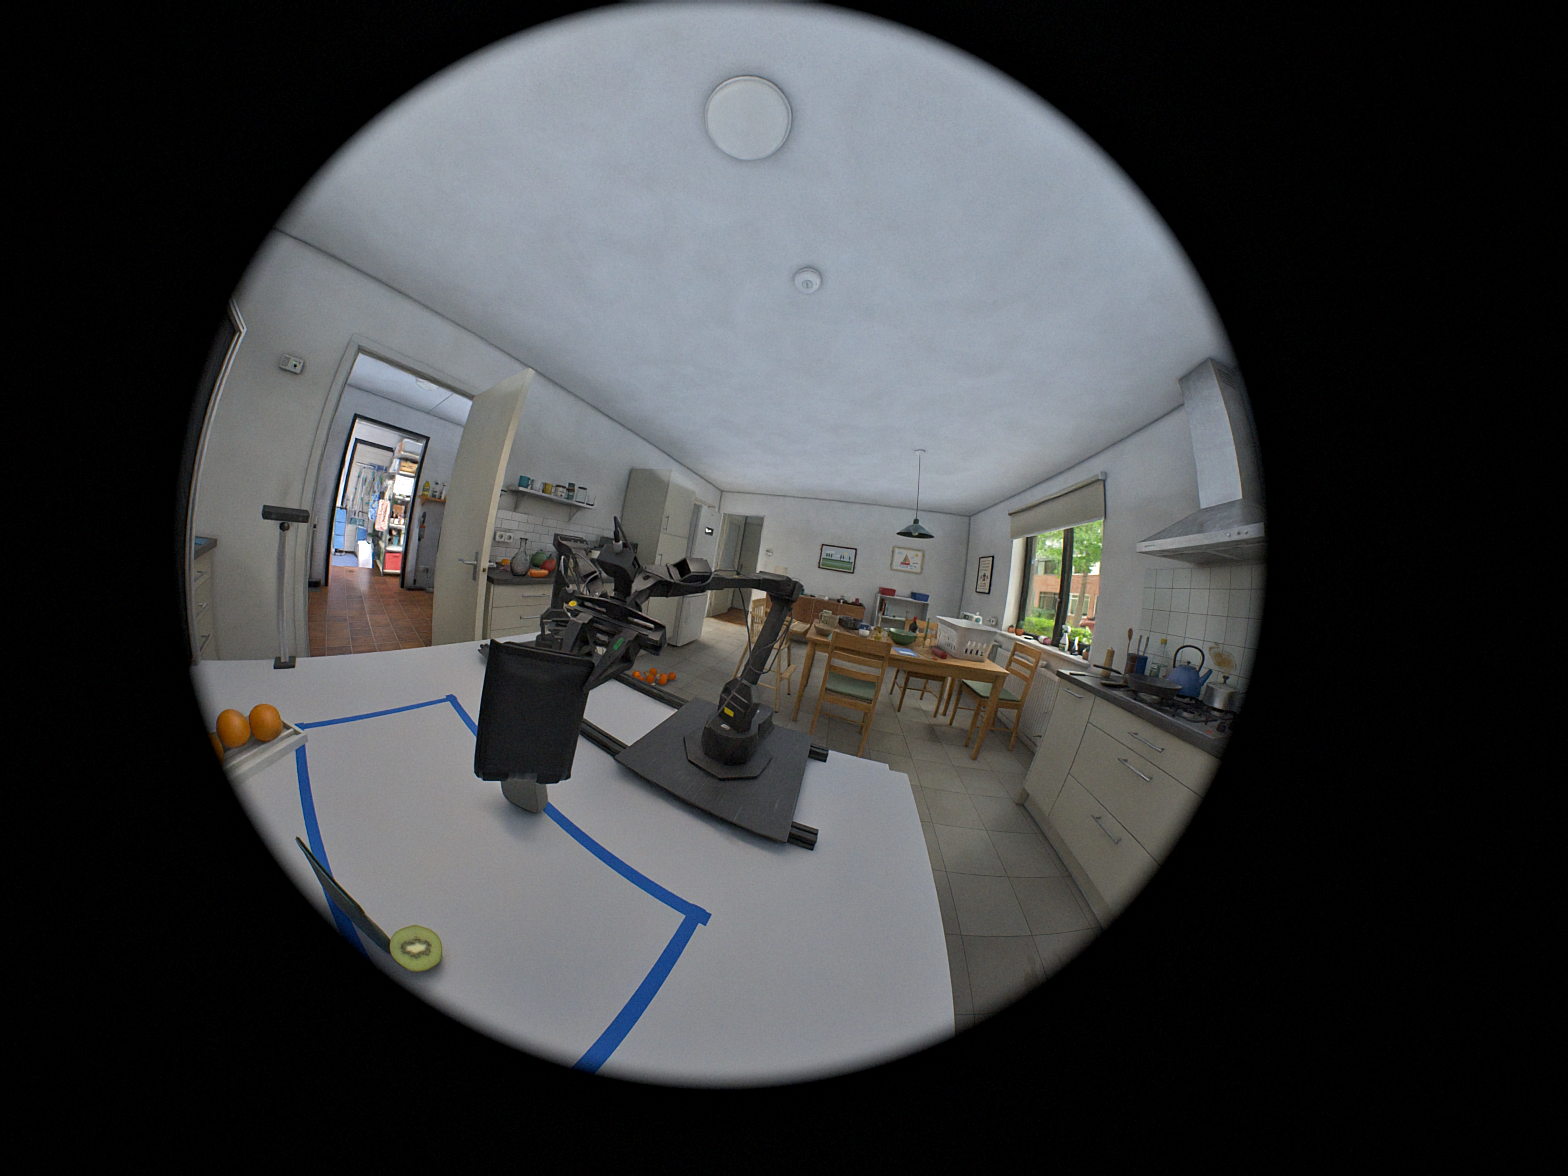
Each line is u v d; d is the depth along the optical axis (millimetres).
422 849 193
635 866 299
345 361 791
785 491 4773
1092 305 505
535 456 2115
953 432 1818
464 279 960
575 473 2523
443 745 398
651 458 3523
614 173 573
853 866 320
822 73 231
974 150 290
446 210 563
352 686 400
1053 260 462
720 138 436
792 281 995
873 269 834
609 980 128
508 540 1962
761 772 533
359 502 3450
